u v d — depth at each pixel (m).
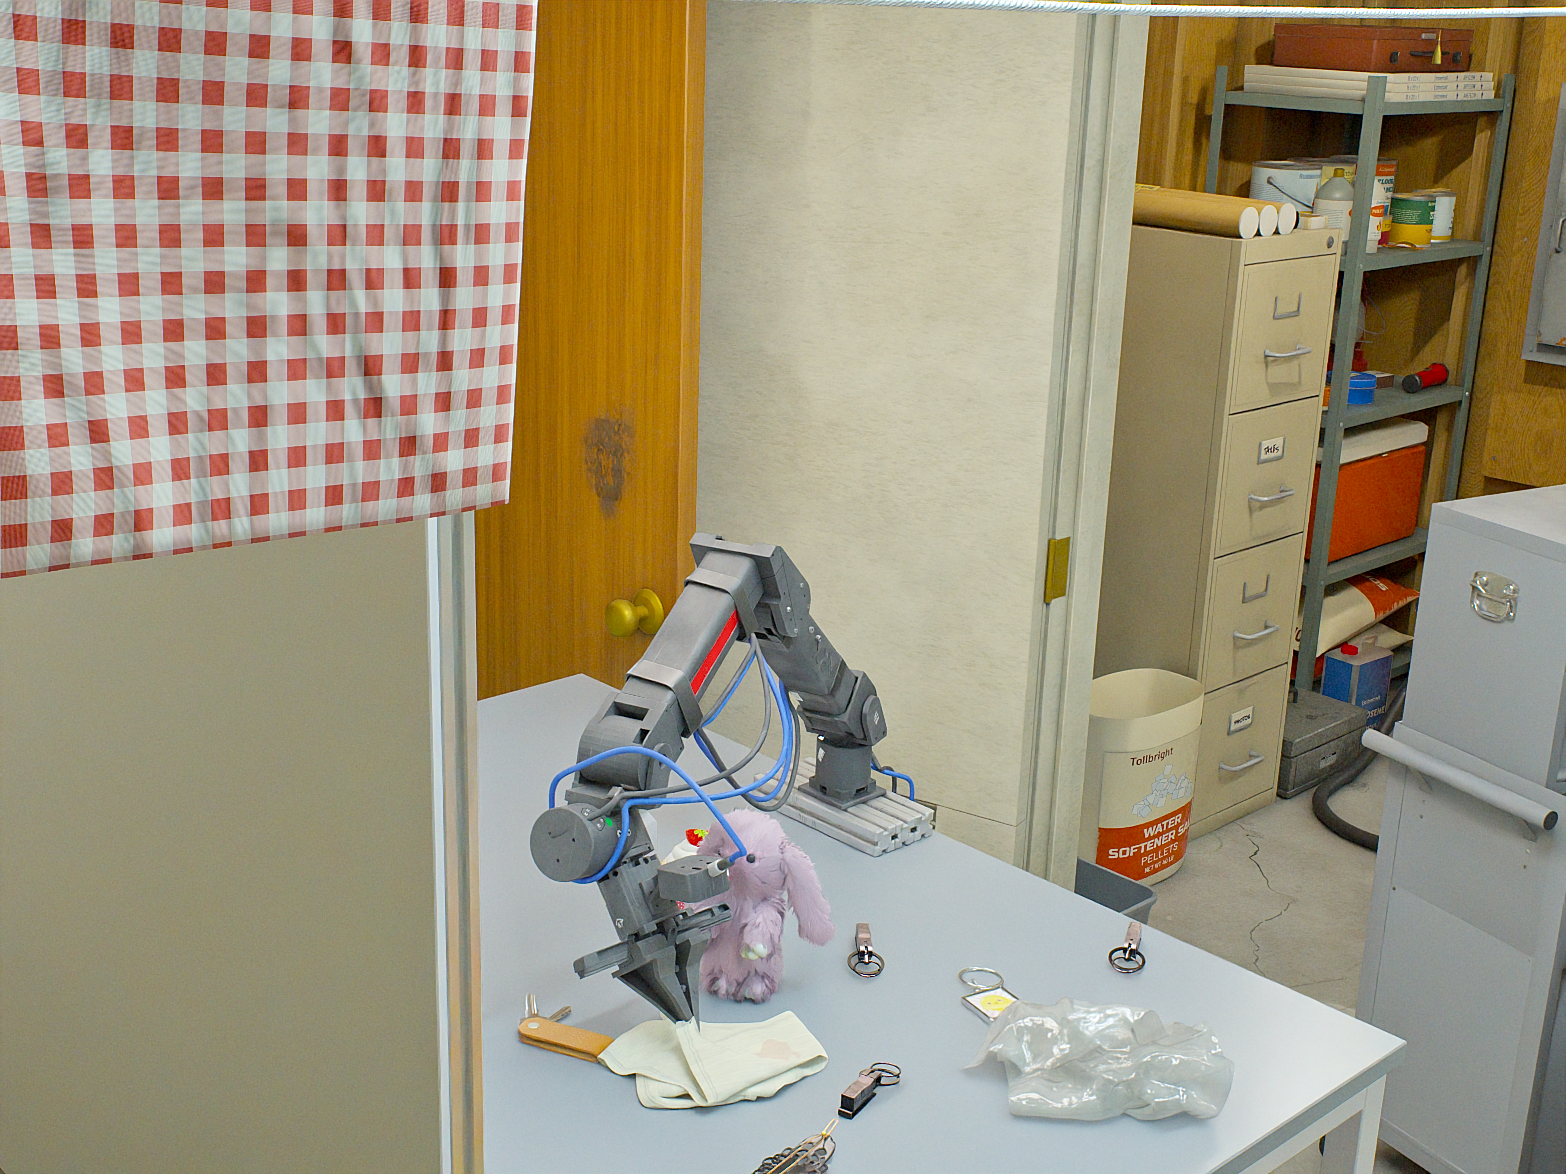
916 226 2.634
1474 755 2.754
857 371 2.740
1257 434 4.011
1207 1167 1.510
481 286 0.740
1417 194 4.786
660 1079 1.577
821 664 1.931
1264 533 4.126
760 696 2.972
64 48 0.611
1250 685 4.239
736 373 2.853
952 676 2.775
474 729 0.890
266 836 1.017
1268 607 4.212
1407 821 2.870
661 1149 1.508
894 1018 1.711
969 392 2.651
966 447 2.674
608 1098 1.574
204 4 0.636
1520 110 4.923
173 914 1.126
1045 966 1.812
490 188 0.734
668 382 2.593
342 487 0.717
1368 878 4.076
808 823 2.092
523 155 0.743
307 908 0.997
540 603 2.891
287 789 0.989
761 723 2.983
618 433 2.687
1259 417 4.001
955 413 2.670
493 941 1.822
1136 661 4.187
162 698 1.082
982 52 2.522
